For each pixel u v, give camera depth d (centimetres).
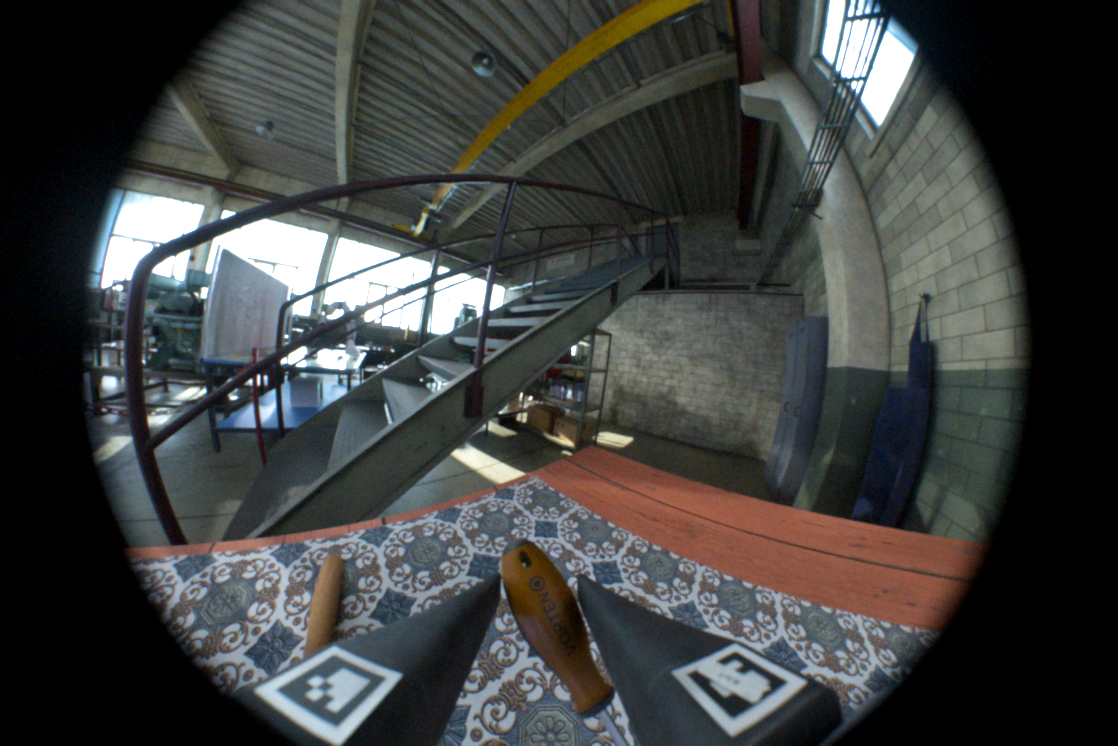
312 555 11.7
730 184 319.6
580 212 584.6
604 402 373.6
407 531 23.4
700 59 107.0
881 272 48.2
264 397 111.0
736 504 35.5
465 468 162.3
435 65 143.0
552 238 773.0
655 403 312.1
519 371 105.5
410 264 666.7
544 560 8.5
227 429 52.8
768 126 139.5
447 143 315.5
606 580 20.8
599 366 386.9
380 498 53.9
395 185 46.0
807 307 163.0
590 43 98.0
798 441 108.9
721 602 13.9
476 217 644.9
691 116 203.5
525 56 149.4
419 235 617.3
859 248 57.7
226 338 63.1
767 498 118.9
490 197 482.7
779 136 127.5
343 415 89.3
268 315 123.0
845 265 67.1
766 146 171.4
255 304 96.1
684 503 39.2
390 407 79.4
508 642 11.2
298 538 12.5
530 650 10.6
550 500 40.4
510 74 177.2
